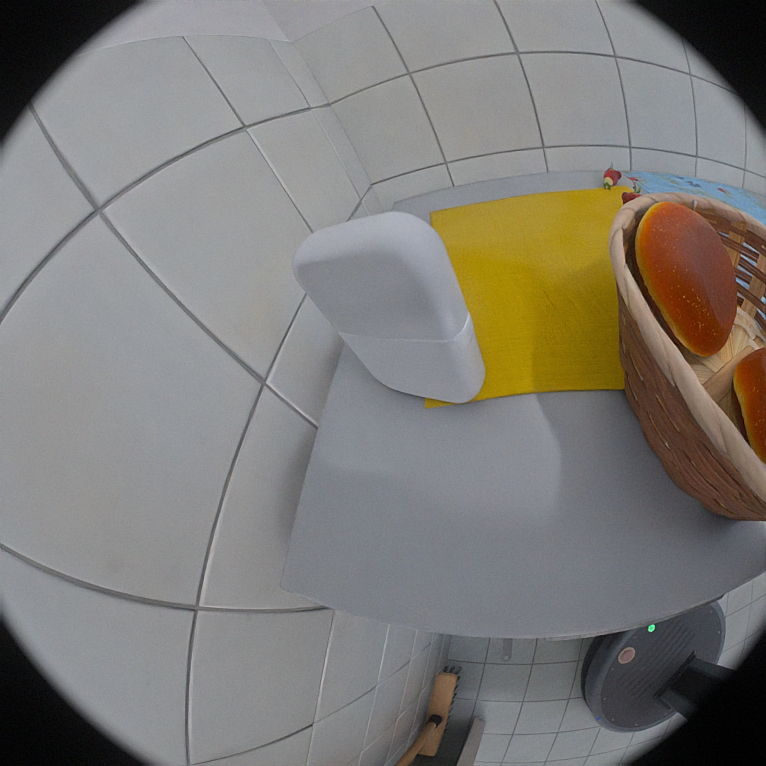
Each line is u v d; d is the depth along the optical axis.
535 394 0.149
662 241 0.082
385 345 0.138
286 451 0.198
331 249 0.097
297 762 0.087
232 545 0.140
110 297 0.089
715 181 0.168
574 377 0.142
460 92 0.245
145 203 0.098
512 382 0.157
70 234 0.063
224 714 0.075
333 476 0.170
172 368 0.123
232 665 0.104
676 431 0.070
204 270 0.142
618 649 0.315
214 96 0.119
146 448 0.104
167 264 0.118
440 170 0.357
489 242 0.245
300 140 0.225
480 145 0.309
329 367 0.259
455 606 0.103
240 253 0.168
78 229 0.066
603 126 0.217
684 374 0.054
